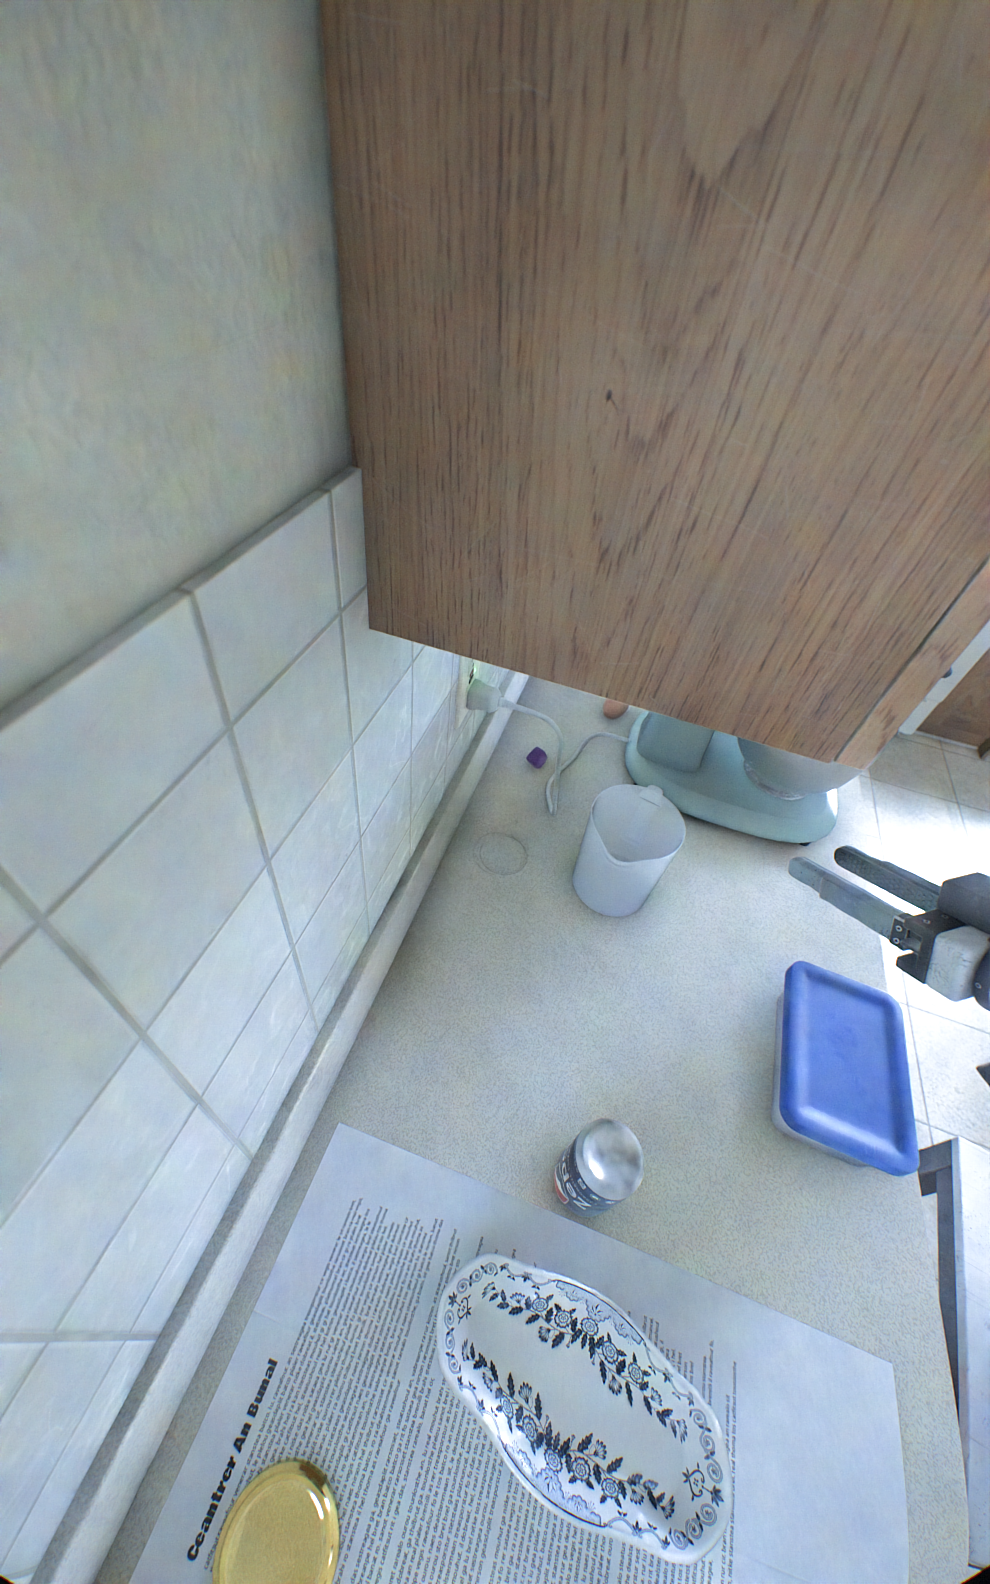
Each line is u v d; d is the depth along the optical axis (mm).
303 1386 484
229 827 305
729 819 907
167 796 251
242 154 205
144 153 174
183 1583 418
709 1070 681
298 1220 552
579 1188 513
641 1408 491
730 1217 589
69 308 166
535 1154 607
